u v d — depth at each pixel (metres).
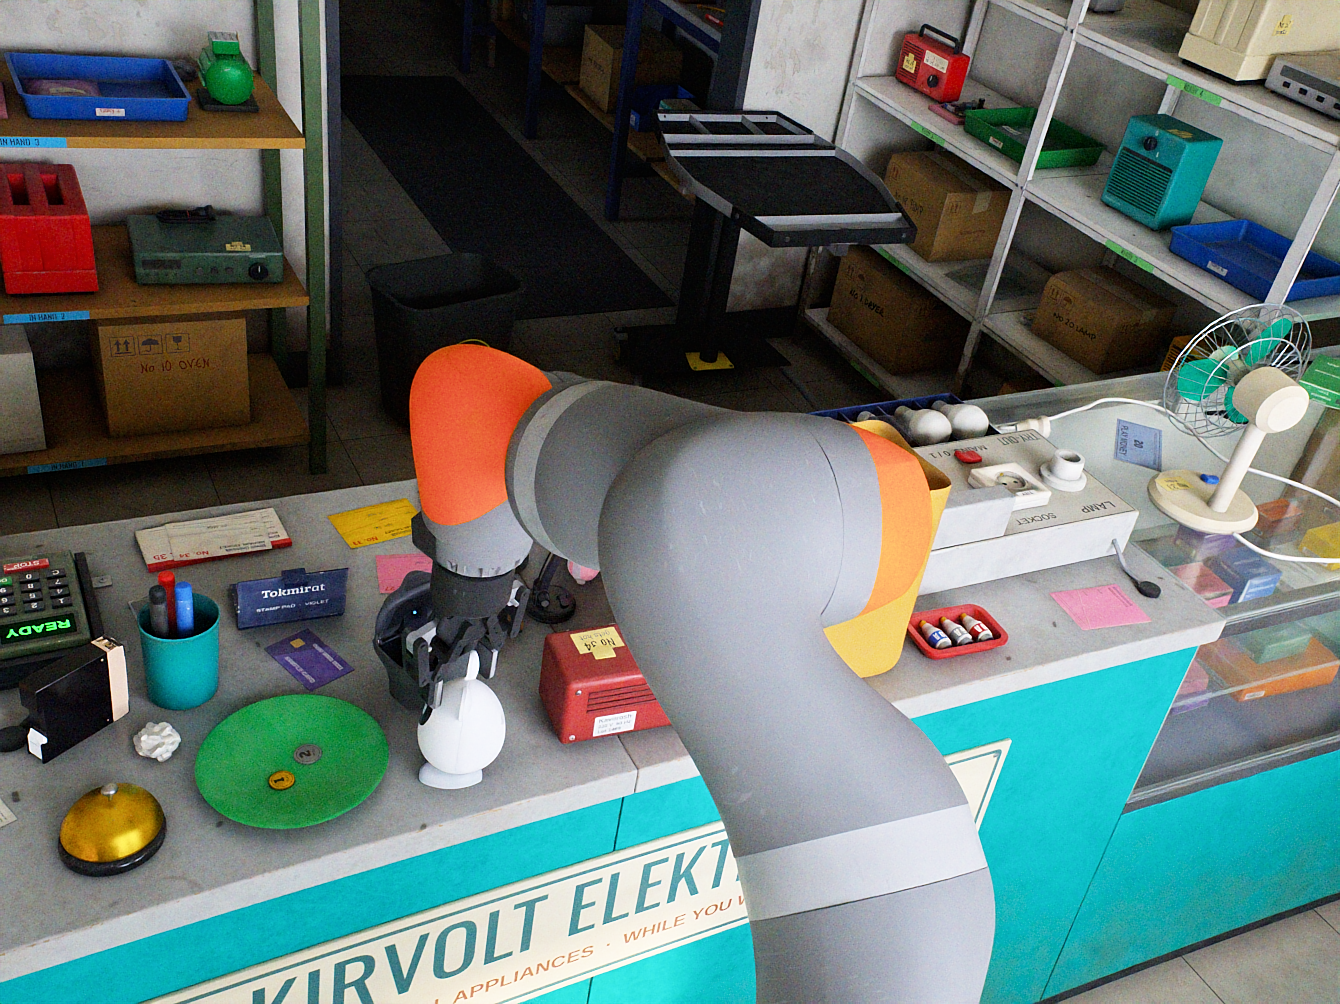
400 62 5.989
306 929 1.304
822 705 0.708
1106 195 3.181
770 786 0.710
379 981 1.389
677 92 5.224
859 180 3.464
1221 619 1.750
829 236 3.081
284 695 1.369
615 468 0.888
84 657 1.277
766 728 0.707
